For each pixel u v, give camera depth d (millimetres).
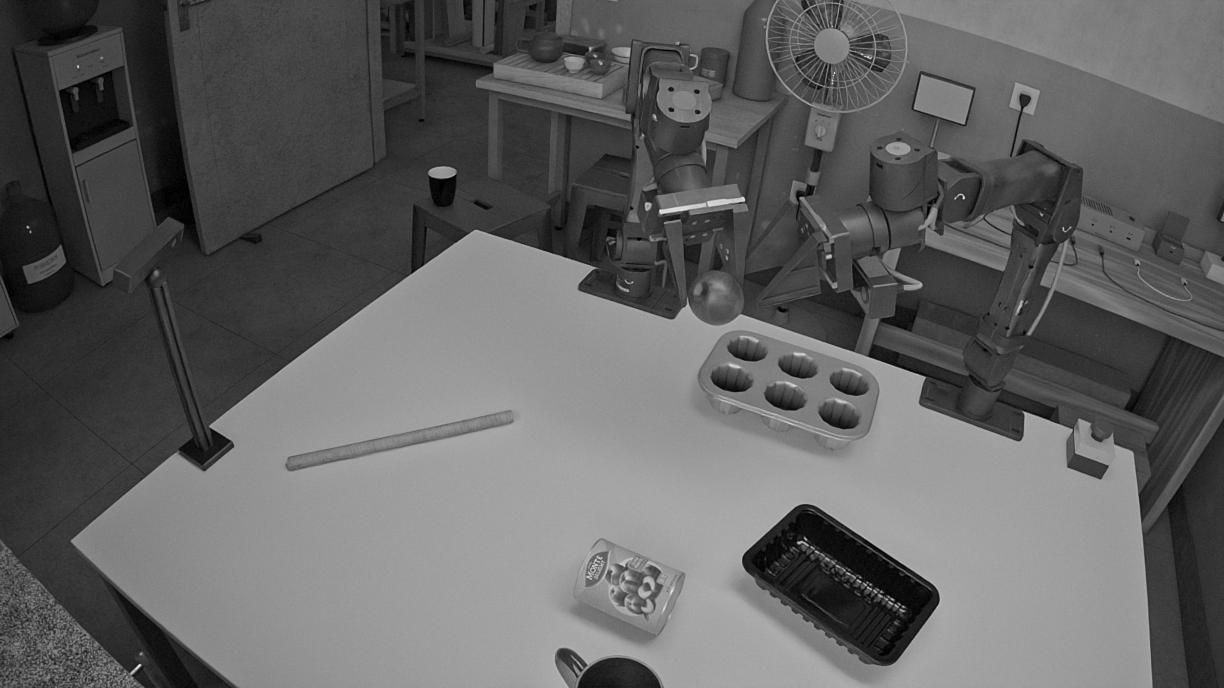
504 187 2324
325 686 722
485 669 764
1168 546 1843
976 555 928
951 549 937
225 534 866
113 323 2343
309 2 2717
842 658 799
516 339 1246
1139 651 789
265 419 1041
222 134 2590
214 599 787
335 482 960
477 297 1337
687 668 783
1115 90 1895
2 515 1616
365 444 998
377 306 1293
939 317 2387
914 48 2154
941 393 1195
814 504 994
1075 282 1630
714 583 880
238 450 985
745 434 1100
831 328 2643
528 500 967
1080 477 1058
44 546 1567
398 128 3895
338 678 732
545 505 963
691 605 853
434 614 814
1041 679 766
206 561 828
